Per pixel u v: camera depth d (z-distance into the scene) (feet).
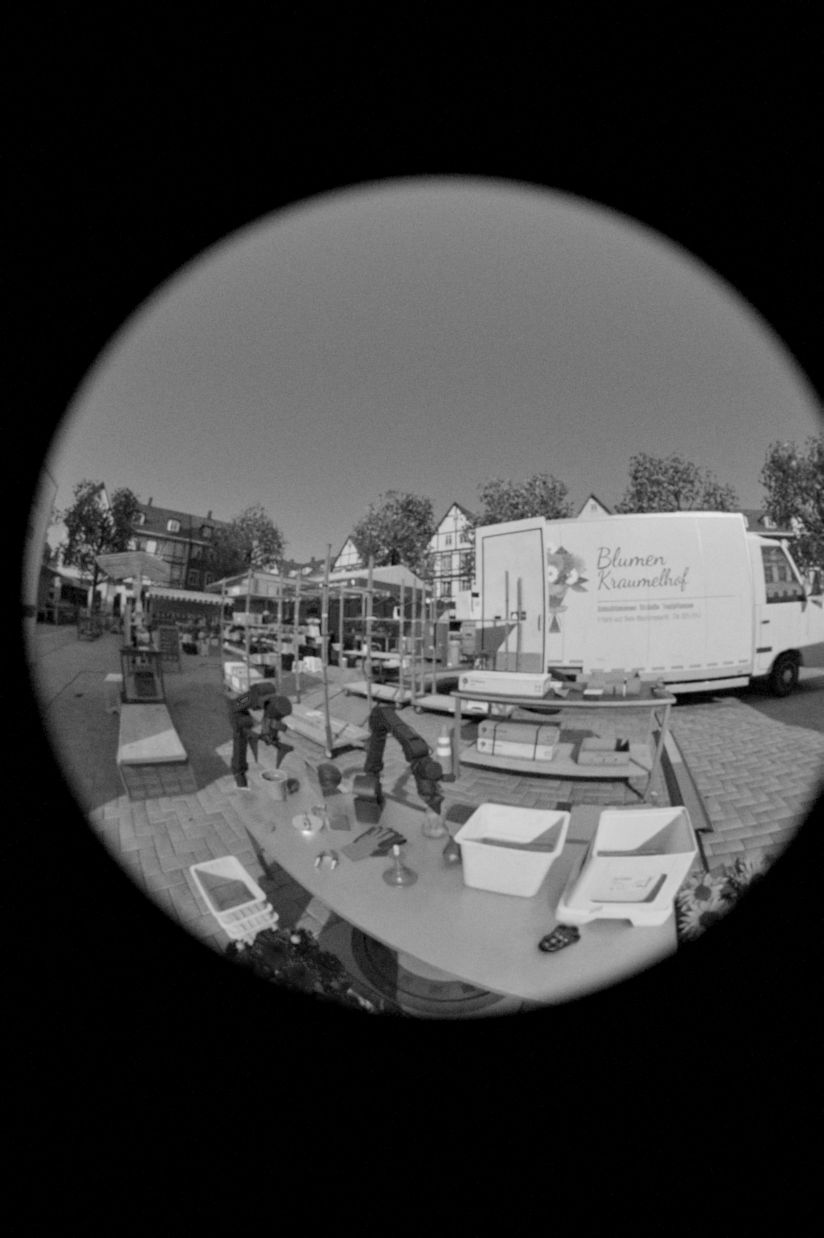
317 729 8.379
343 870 1.736
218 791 4.057
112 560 9.394
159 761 2.974
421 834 2.577
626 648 11.090
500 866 1.553
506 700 6.392
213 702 10.142
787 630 6.306
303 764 6.861
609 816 1.646
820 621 4.838
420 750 2.864
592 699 5.604
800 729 3.215
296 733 9.189
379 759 3.682
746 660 7.581
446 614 60.115
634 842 1.428
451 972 0.628
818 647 4.789
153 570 15.029
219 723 8.058
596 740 6.578
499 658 13.617
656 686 5.391
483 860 1.616
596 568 12.104
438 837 2.527
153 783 2.701
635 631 10.949
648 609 10.710
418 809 5.370
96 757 2.256
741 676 7.727
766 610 7.246
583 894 1.064
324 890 1.375
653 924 0.613
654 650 10.381
